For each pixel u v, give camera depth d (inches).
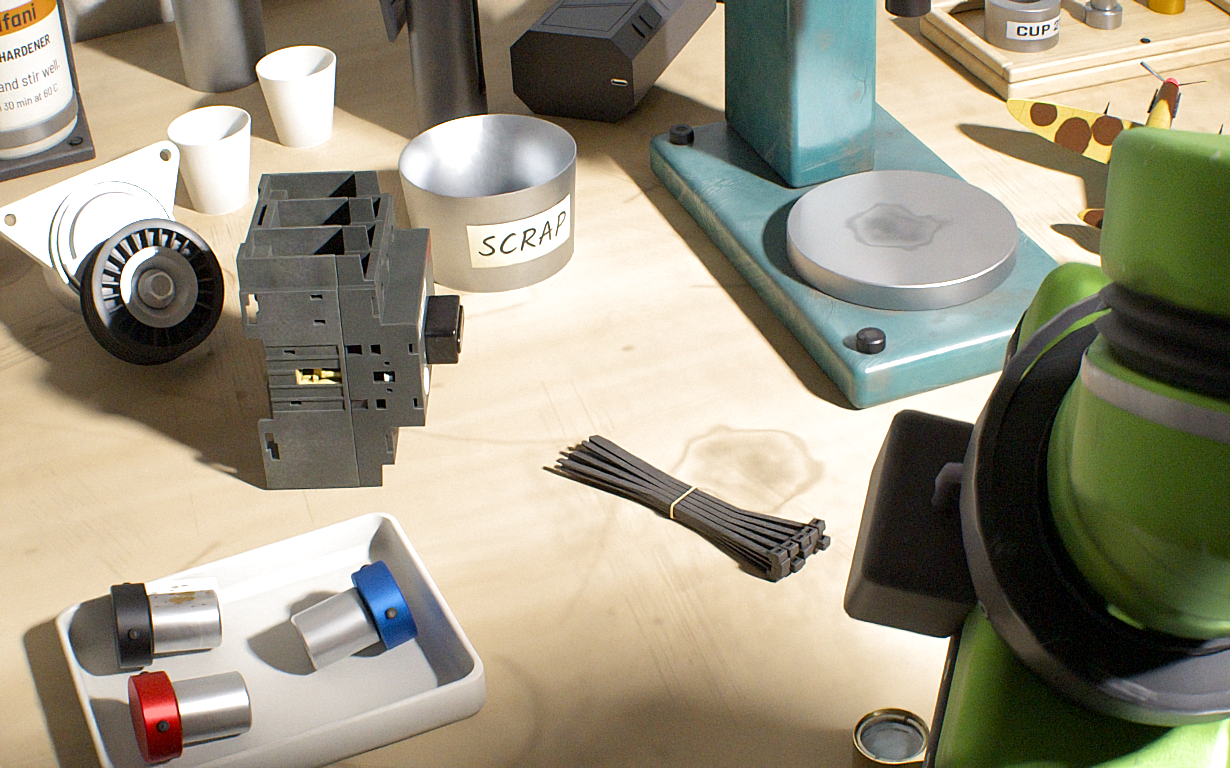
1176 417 7.90
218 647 25.36
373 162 37.14
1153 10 40.78
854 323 29.93
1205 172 7.72
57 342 32.24
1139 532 8.18
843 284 30.31
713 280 32.85
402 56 41.30
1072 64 38.09
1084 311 11.43
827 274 30.44
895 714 23.18
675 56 39.40
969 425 12.76
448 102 36.73
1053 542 11.16
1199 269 7.78
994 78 38.32
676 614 25.75
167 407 30.41
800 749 23.50
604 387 30.31
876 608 13.13
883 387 29.20
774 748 23.54
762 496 27.81
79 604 25.28
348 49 41.80
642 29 37.84
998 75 38.22
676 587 26.22
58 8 38.91
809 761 23.32
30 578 26.89
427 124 37.18
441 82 36.49
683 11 39.40
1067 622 11.00
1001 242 30.90
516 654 25.22
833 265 30.51
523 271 32.72
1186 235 7.83
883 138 35.13
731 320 31.77
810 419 29.34
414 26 36.03
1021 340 13.37
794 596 25.94
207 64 39.93
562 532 27.33
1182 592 9.64
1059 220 34.10
